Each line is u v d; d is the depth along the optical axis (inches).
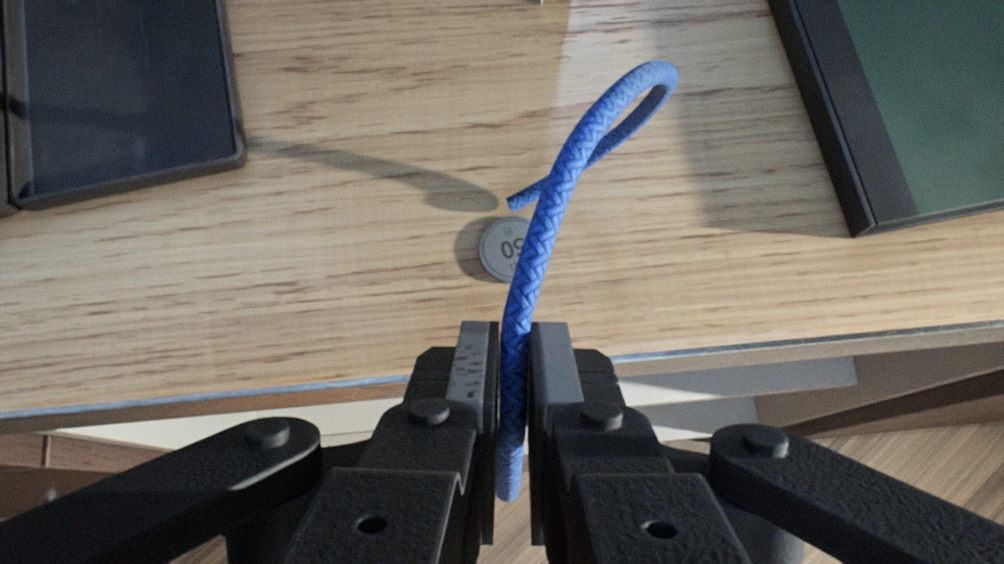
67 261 9.16
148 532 2.75
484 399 3.95
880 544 2.73
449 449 3.34
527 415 5.39
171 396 8.77
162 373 8.77
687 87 9.84
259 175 9.48
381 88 9.84
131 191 9.38
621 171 9.50
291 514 3.28
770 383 29.63
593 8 10.19
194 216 9.33
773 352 9.19
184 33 9.93
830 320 8.95
